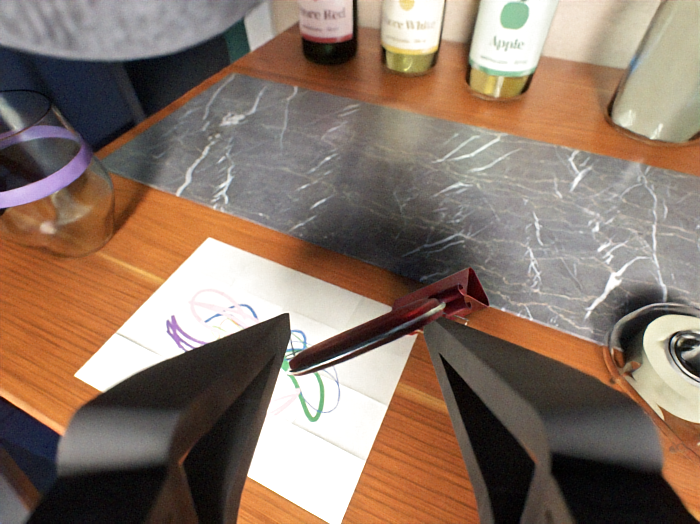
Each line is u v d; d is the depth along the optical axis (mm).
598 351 242
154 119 428
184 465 99
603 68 500
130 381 81
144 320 260
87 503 62
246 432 106
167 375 85
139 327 256
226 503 93
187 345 247
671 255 290
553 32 521
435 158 372
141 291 276
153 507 62
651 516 60
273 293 273
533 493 72
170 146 389
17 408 566
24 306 268
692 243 297
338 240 303
